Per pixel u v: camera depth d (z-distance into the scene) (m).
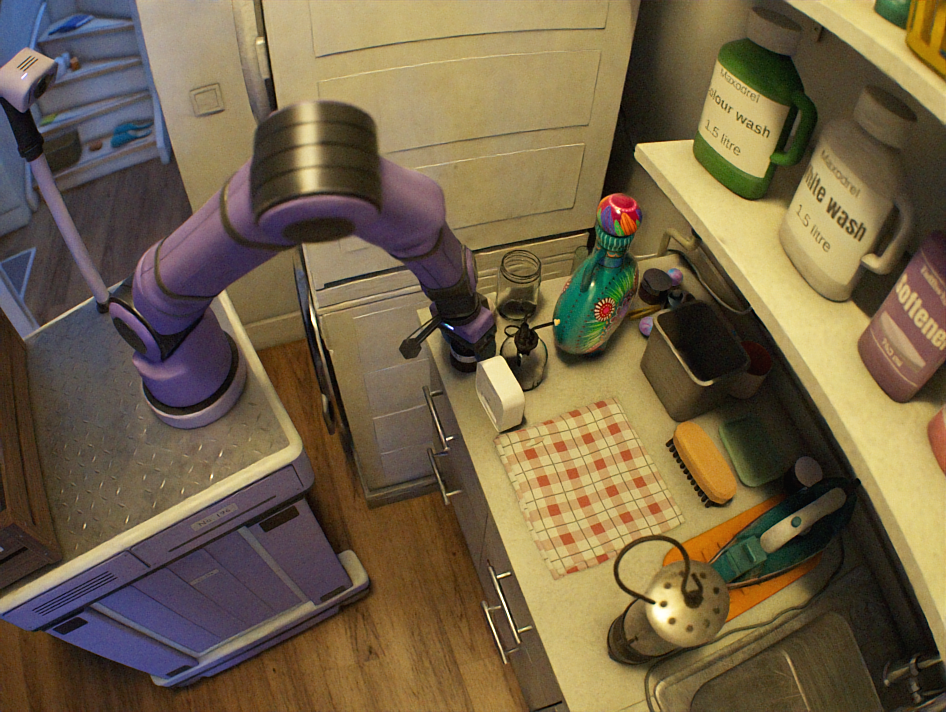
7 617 0.693
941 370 0.552
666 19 1.041
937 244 0.416
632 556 0.863
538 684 1.004
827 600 0.806
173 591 1.019
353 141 0.445
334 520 1.809
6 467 0.681
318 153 0.428
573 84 0.887
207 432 0.903
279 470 0.900
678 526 0.892
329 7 0.660
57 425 0.884
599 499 0.912
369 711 1.465
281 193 0.425
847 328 0.578
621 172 1.428
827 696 0.819
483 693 1.517
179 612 1.096
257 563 1.139
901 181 0.462
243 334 1.024
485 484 0.927
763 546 0.775
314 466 1.914
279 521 1.015
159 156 2.940
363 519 1.818
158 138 2.780
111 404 0.919
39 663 1.375
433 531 1.808
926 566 0.414
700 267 1.197
